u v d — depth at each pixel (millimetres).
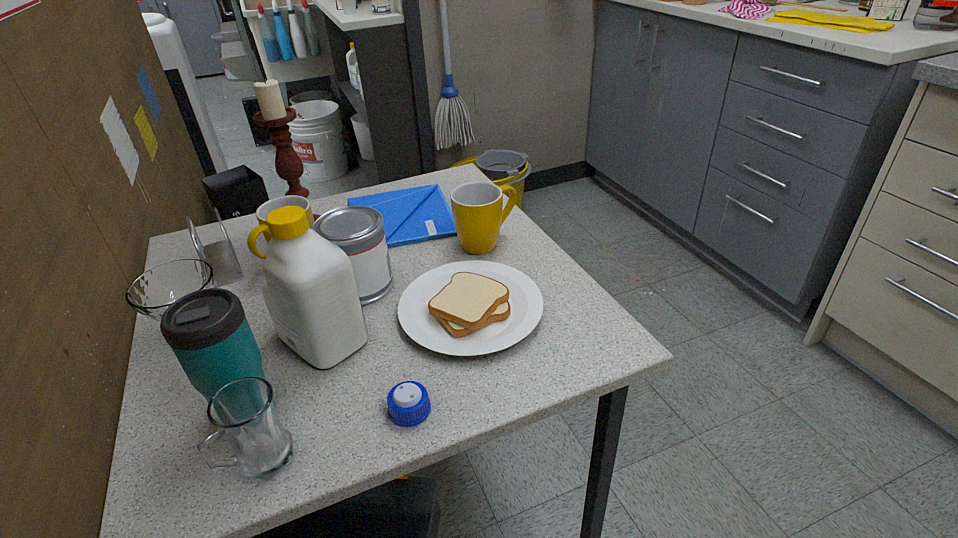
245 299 847
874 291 1430
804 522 1234
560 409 656
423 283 832
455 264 867
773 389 1555
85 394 663
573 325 756
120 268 903
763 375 1600
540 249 918
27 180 669
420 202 1046
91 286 767
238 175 1909
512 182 2210
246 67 3231
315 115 2919
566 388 662
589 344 723
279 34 2595
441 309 756
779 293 1743
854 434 1417
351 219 802
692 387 1577
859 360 1596
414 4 1962
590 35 2316
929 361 1344
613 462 871
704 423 1471
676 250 2159
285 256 634
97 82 1059
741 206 1741
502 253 915
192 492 572
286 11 2609
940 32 1337
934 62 1142
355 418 642
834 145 1436
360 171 2947
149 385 705
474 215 850
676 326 1795
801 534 1212
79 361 671
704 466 1364
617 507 1288
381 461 591
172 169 1510
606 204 2498
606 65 2290
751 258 1815
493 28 2133
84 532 577
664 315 1843
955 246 1221
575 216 2423
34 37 815
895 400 1500
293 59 2760
